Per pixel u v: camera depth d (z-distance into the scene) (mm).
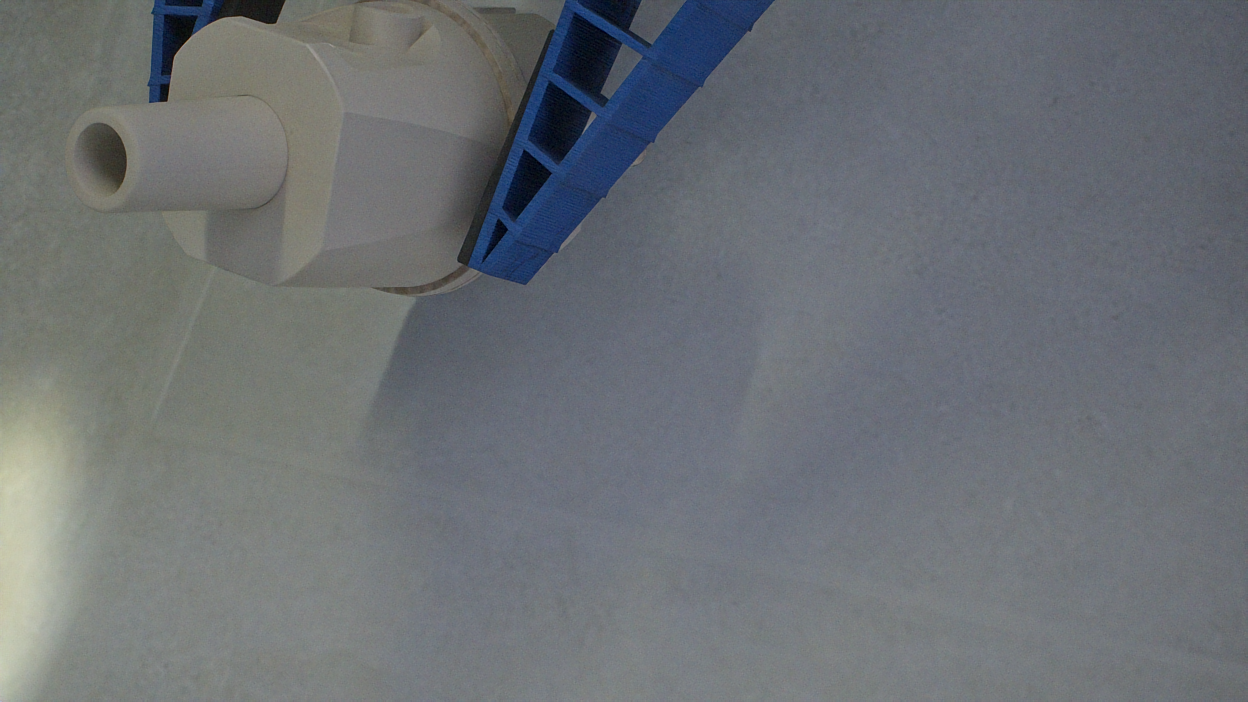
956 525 468
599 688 457
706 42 418
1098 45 511
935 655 458
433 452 478
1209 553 465
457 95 424
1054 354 483
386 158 415
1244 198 496
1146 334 484
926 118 506
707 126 506
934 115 506
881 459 475
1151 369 481
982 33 514
